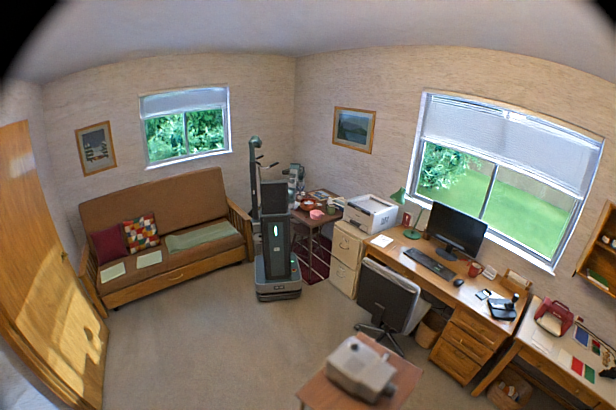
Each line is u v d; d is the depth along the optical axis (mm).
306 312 2396
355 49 2114
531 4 471
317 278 2821
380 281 1561
